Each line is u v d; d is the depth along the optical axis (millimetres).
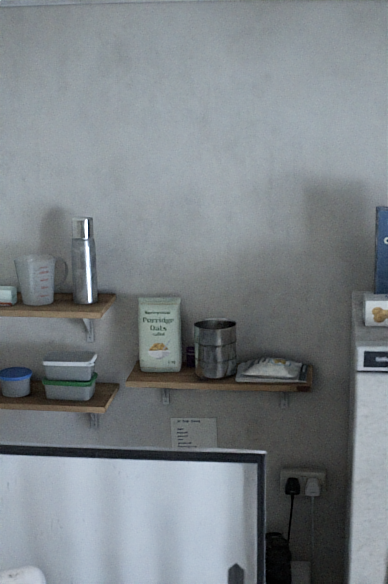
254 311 3174
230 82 3001
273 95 2996
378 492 2614
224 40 2971
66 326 3263
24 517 2597
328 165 3030
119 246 3173
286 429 3263
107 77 3041
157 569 2599
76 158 3117
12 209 3184
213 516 2541
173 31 2982
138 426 3323
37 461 2543
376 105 2966
